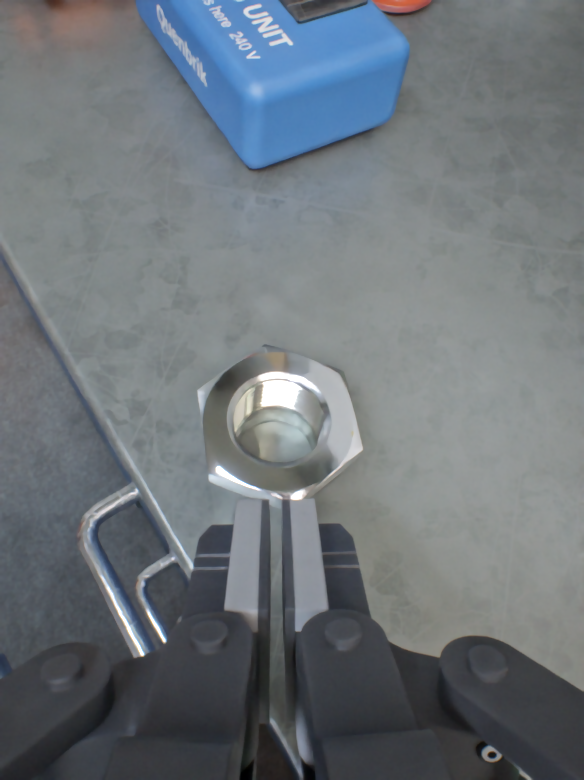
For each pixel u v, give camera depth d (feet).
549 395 0.679
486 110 0.882
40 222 0.735
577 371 0.696
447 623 0.564
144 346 0.670
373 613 0.563
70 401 3.740
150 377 0.654
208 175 0.788
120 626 0.891
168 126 0.822
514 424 0.660
